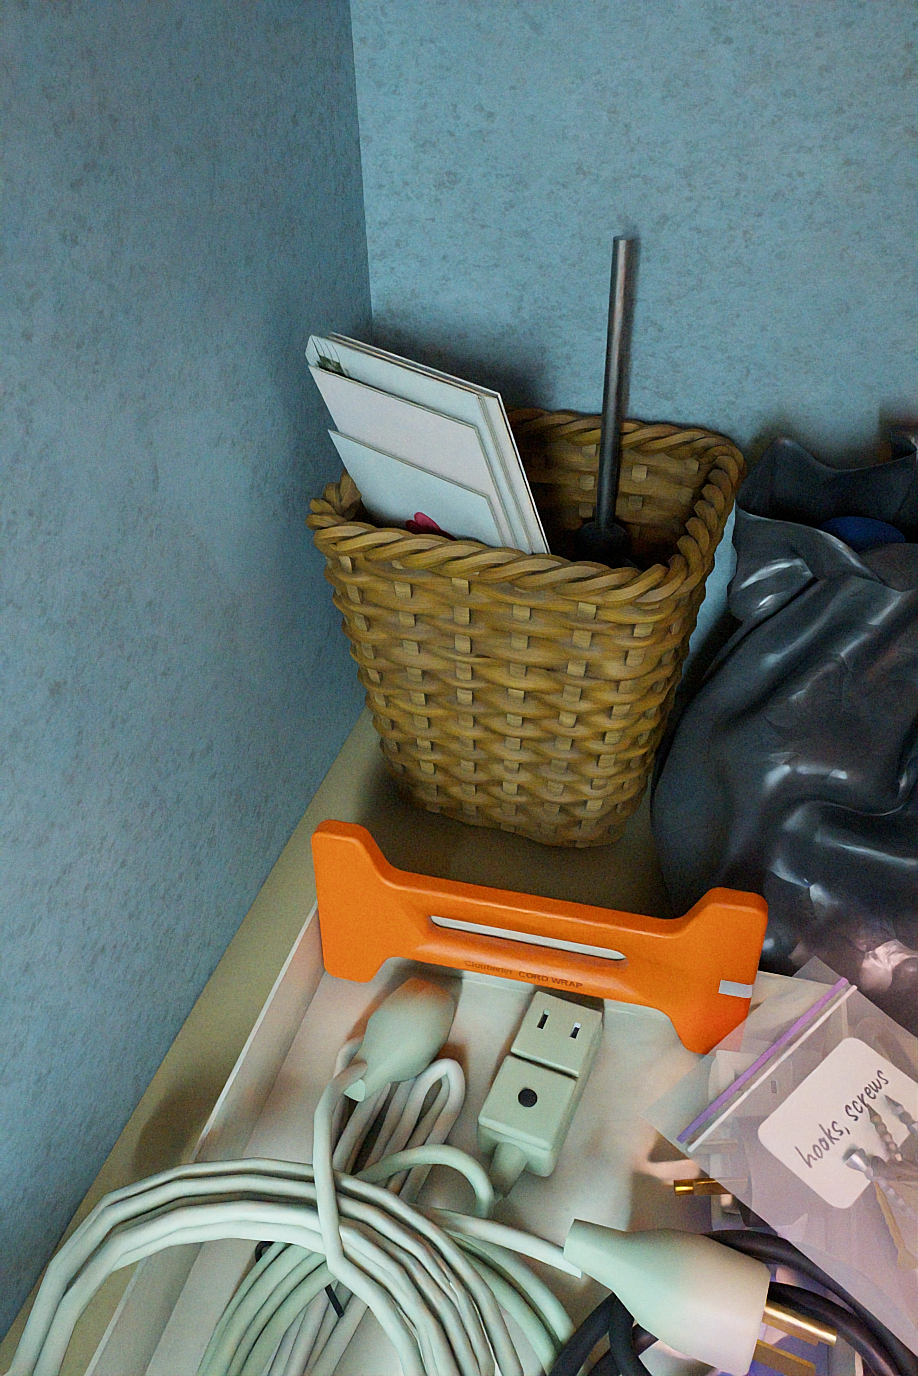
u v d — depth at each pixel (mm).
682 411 505
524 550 398
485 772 484
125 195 311
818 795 400
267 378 419
